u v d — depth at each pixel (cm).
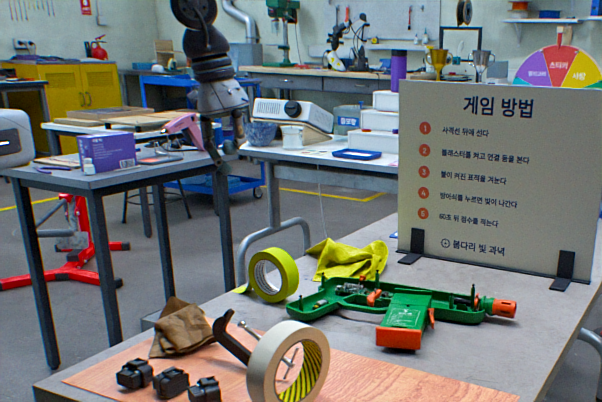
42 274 220.2
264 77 581.5
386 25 582.0
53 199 465.3
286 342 73.2
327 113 287.3
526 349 96.3
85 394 81.2
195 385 79.2
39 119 555.4
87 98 583.4
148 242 375.7
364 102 617.3
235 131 96.8
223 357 91.1
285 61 610.9
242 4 643.4
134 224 410.4
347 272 121.7
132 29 670.0
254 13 640.5
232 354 88.6
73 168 204.5
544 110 117.1
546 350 96.2
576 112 114.9
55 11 592.8
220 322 87.8
